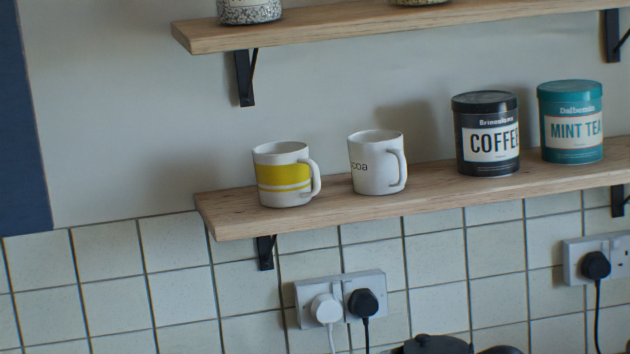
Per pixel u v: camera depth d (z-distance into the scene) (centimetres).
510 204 213.4
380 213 186.7
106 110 194.6
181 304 205.5
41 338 201.9
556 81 202.9
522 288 218.5
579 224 217.4
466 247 214.0
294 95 200.5
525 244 216.6
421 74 204.2
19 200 164.9
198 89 196.9
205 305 206.5
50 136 193.8
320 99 201.7
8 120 161.6
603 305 223.1
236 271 206.0
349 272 210.3
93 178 197.2
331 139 204.0
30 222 166.0
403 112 205.4
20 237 196.4
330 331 207.5
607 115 213.6
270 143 192.2
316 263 208.7
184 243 202.7
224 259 204.9
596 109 196.9
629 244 217.1
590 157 198.3
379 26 178.6
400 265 212.1
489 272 216.1
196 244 203.2
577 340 224.0
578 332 223.5
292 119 201.6
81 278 200.5
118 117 195.3
